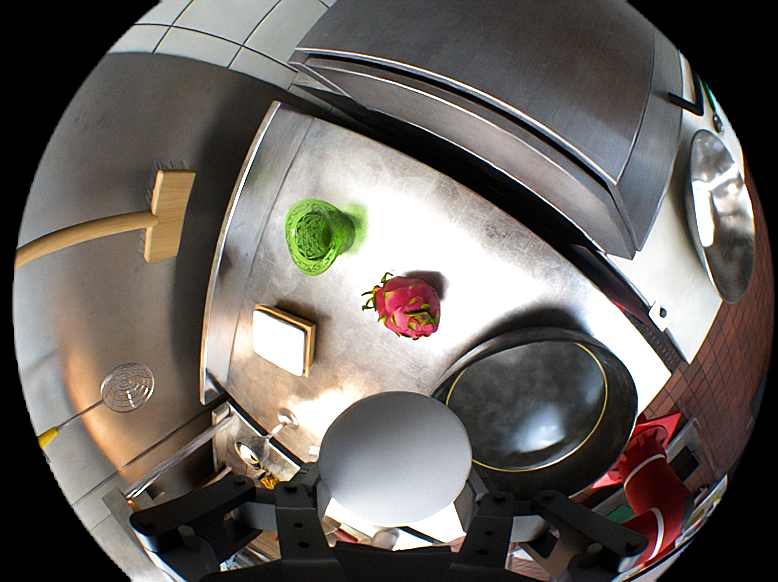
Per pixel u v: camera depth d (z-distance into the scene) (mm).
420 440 98
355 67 165
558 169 147
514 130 147
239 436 676
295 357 462
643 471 317
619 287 353
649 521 153
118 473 325
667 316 244
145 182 241
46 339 107
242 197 352
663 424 372
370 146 351
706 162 119
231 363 588
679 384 894
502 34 110
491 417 392
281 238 440
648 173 125
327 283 431
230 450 748
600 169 123
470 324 373
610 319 299
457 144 273
